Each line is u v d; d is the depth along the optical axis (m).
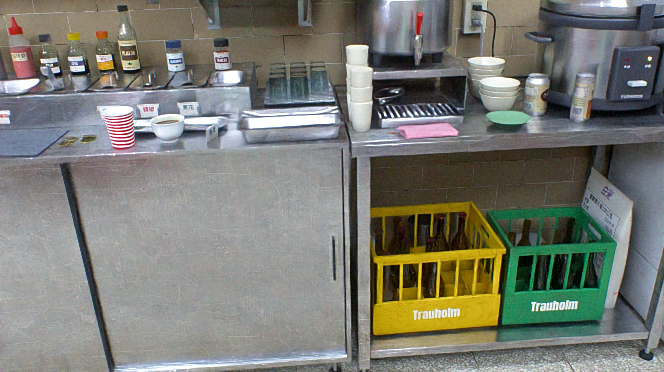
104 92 1.694
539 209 2.069
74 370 1.794
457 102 1.835
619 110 1.667
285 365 1.843
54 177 1.530
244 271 1.714
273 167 1.584
